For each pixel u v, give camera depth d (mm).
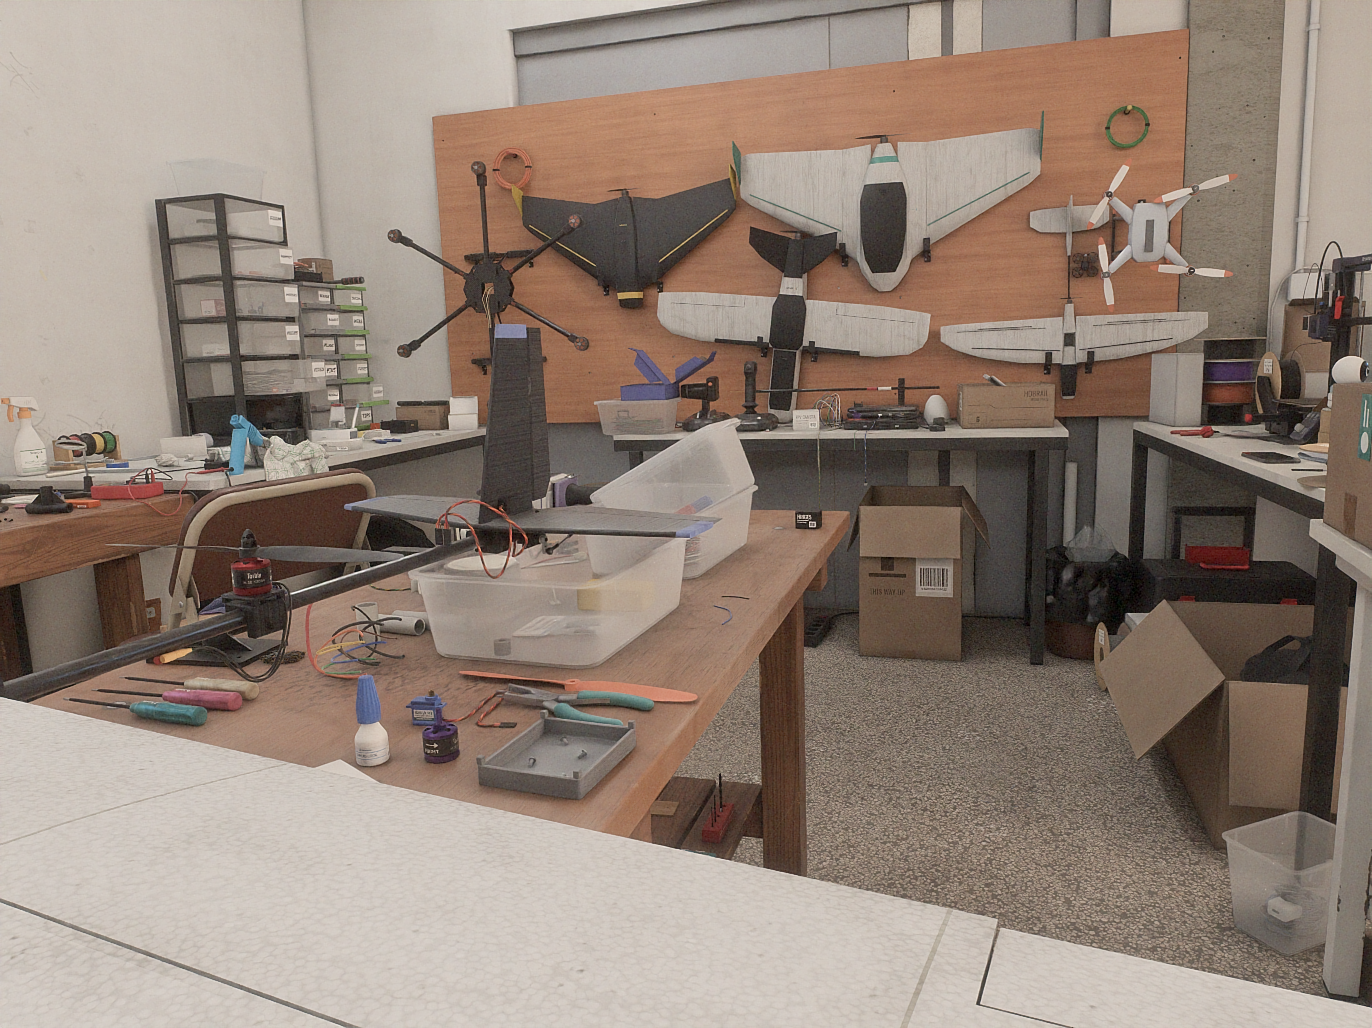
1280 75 3039
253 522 1864
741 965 247
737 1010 225
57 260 2950
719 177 3572
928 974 249
